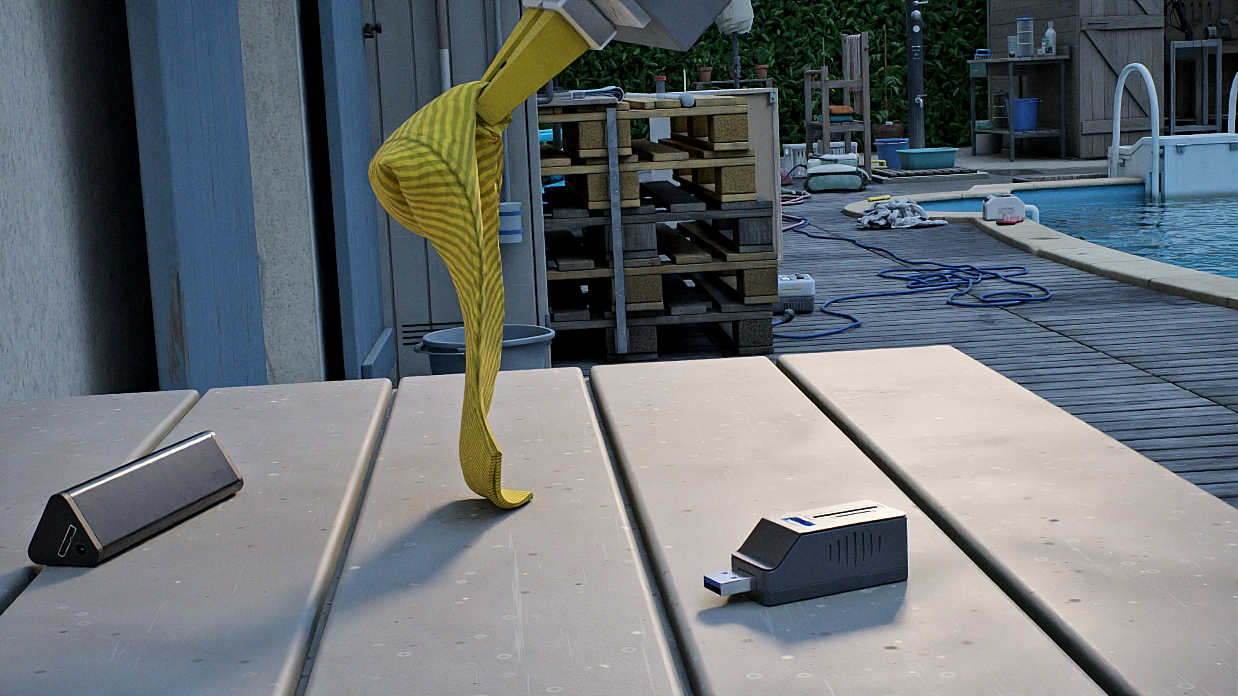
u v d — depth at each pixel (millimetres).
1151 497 669
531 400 936
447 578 605
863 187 11268
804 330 5397
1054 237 7502
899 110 16717
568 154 5887
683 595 572
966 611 541
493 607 569
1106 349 4770
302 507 719
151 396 1006
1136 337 4958
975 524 642
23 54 1355
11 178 1301
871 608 549
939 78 16716
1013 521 644
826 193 11240
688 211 4891
